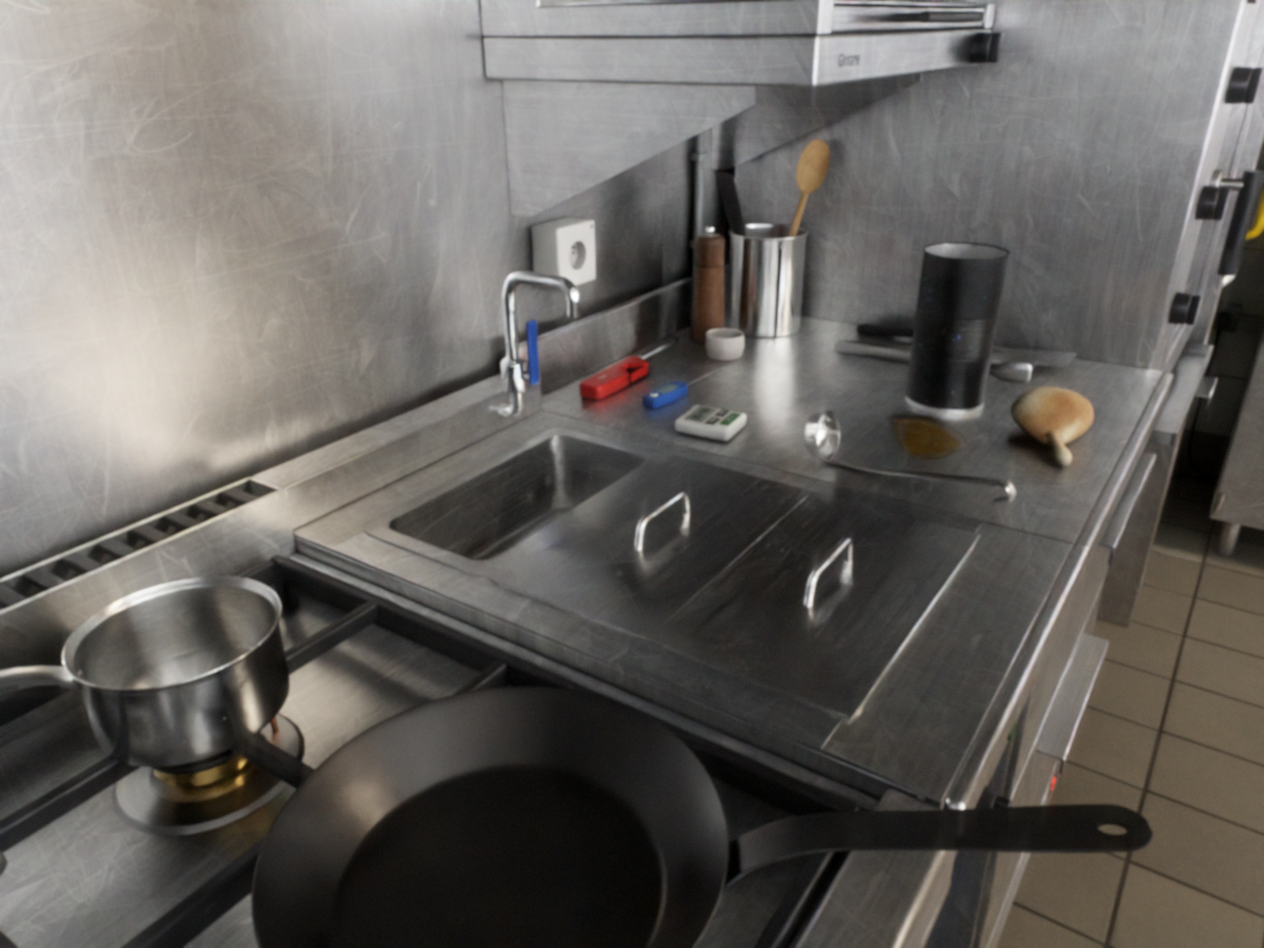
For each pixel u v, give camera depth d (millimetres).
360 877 556
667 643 760
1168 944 1546
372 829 587
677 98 1019
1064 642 1175
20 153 735
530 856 568
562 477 1179
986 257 1210
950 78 1378
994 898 1178
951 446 1123
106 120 780
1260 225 1935
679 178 1518
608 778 619
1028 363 1370
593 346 1368
